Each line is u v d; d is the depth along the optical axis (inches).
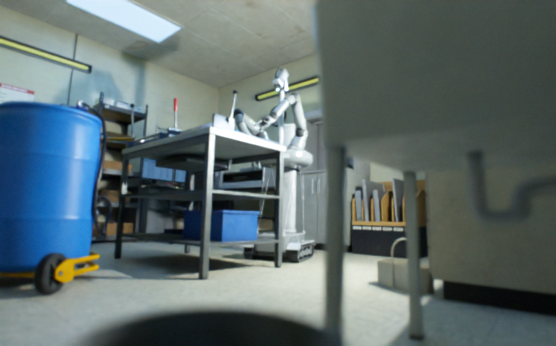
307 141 168.85
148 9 146.77
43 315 44.20
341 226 26.30
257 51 186.07
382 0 24.70
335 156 27.10
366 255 127.01
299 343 14.66
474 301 55.34
